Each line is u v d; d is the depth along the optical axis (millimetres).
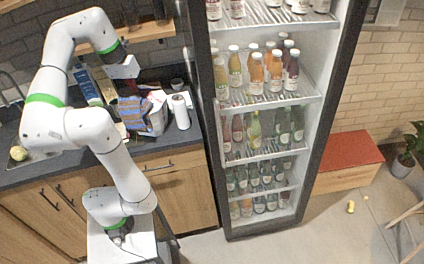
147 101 1140
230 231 1924
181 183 1556
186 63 1412
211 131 1120
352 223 2232
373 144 2135
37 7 930
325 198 2324
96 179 1342
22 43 1039
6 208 1331
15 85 1116
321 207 2285
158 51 1313
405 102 2073
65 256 1854
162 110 1211
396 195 2367
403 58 1692
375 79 1811
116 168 887
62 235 1651
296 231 2184
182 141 1284
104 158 832
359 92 1890
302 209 1916
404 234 2208
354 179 2233
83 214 1542
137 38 1049
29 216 1413
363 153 2089
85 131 727
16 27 963
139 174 992
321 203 2301
